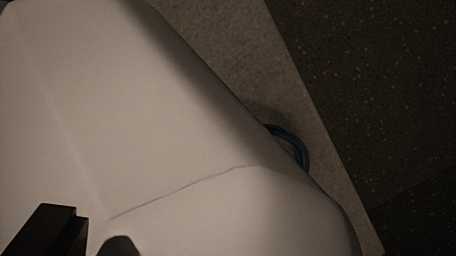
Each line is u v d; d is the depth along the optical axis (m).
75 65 0.276
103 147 0.230
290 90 0.666
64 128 0.245
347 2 1.705
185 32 0.621
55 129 0.248
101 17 0.303
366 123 1.852
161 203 0.201
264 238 0.191
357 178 1.915
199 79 0.258
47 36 0.302
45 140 0.251
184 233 0.193
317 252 0.195
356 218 0.741
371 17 1.735
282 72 0.656
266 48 0.643
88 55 0.280
